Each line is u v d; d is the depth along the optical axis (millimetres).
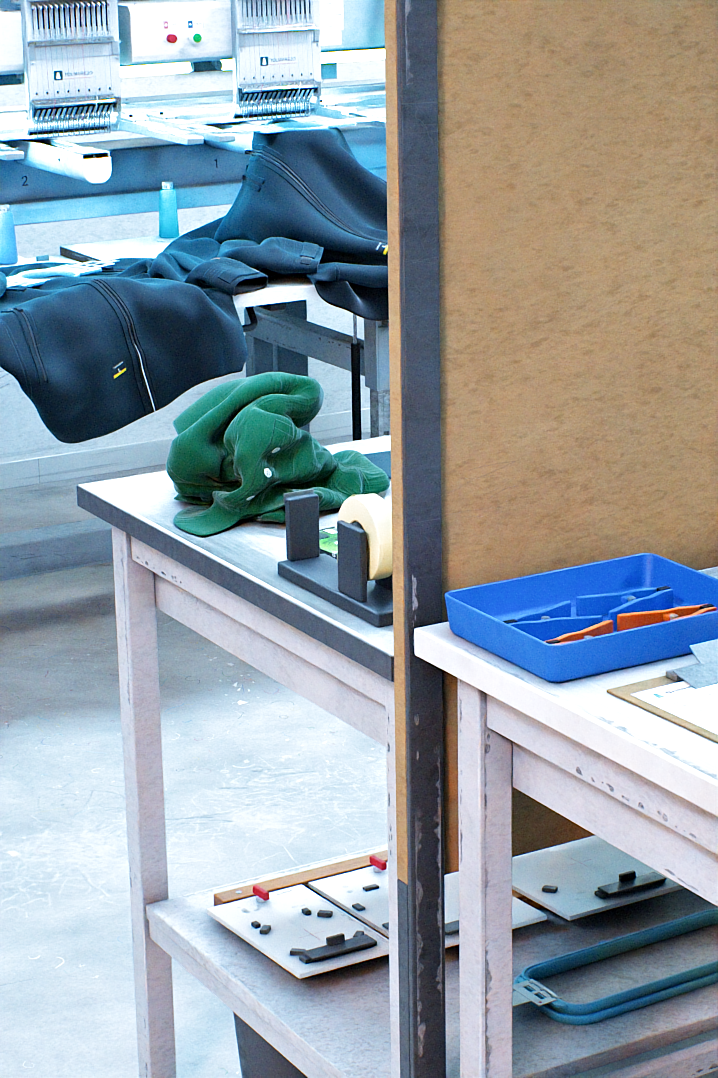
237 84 4797
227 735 4532
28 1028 3424
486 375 2304
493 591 2311
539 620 2246
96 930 3729
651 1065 2726
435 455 2286
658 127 2337
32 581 5502
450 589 2343
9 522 5985
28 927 3744
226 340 4393
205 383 6535
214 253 4784
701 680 2130
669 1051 3326
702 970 2872
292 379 2859
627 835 2167
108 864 3969
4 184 4971
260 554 2695
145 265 4601
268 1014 2832
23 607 5315
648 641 2183
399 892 2420
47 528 5329
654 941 2977
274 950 2909
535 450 2355
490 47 2219
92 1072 3298
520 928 3029
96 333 4287
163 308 4363
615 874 3097
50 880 3912
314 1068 2753
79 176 4671
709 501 2483
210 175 5205
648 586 2399
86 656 4987
